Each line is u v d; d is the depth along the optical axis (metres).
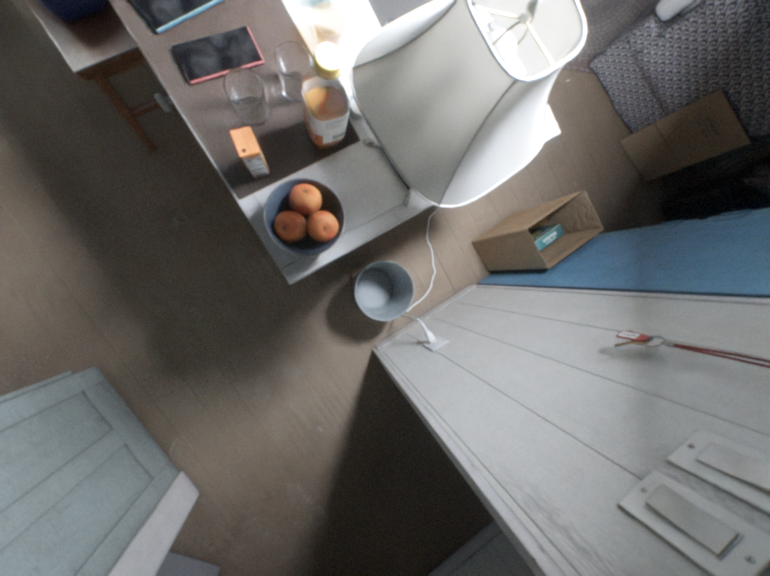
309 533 1.421
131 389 1.236
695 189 1.772
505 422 0.600
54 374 1.174
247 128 0.514
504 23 0.464
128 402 1.235
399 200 0.705
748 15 1.193
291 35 0.638
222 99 0.611
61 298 1.172
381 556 1.508
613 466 0.423
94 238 1.192
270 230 0.584
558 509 0.409
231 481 1.335
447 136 0.406
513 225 1.347
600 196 1.757
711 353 0.463
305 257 0.659
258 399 1.351
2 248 1.126
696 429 0.412
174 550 1.291
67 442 0.951
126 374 1.230
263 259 1.339
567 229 1.398
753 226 0.779
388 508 1.509
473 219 1.572
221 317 1.306
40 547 0.754
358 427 1.462
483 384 0.750
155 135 1.230
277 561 1.391
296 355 1.384
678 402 0.459
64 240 1.169
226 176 0.616
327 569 1.446
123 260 1.216
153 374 1.252
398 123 0.431
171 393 1.270
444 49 0.349
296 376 1.387
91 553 0.844
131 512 1.001
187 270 1.271
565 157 1.693
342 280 1.423
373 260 1.455
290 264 0.653
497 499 0.464
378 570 1.507
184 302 1.272
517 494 0.457
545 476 0.460
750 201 1.460
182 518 1.152
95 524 0.893
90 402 1.100
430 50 0.361
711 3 1.228
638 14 1.771
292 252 0.588
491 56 0.315
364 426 1.468
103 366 1.211
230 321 1.315
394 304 1.368
